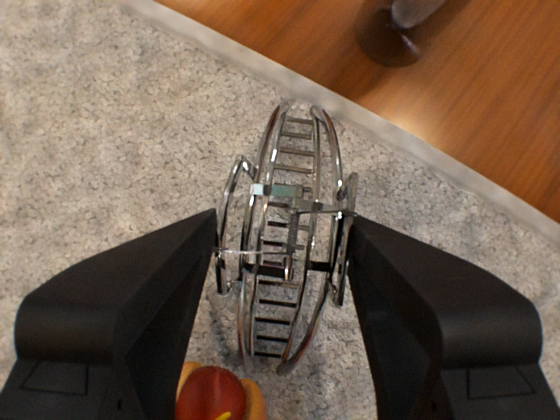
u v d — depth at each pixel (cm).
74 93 17.5
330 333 17.3
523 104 18.9
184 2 18.4
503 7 19.2
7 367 16.5
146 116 17.6
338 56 18.5
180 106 17.7
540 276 17.9
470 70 18.8
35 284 16.8
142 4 17.9
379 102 18.5
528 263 17.9
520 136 18.7
